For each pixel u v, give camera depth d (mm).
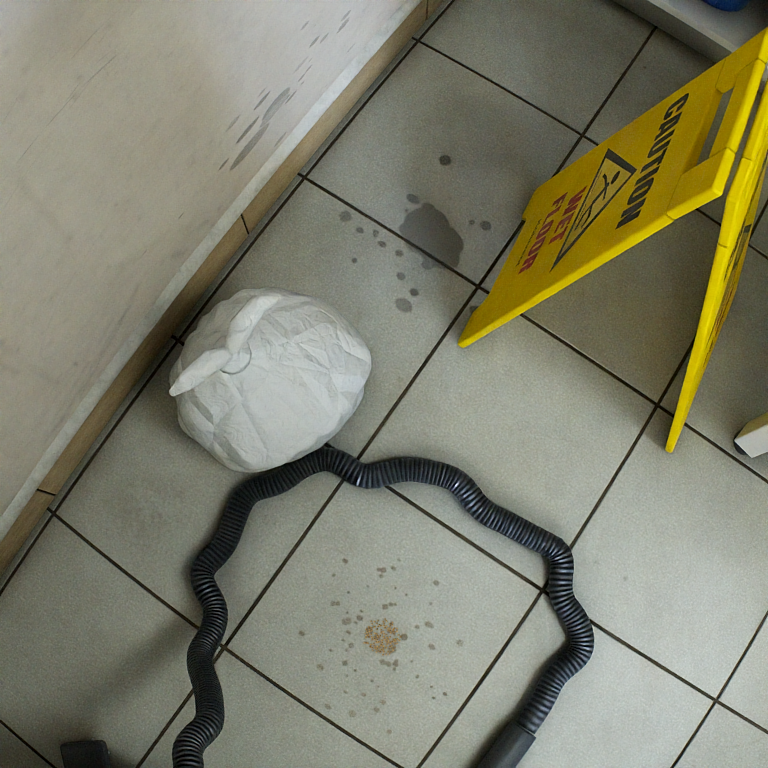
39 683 1078
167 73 808
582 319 1203
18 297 807
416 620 1103
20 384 906
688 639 1090
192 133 930
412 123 1283
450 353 1192
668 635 1092
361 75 1238
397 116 1286
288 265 1226
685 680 1077
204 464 1156
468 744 1060
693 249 1230
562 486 1145
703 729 1057
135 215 928
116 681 1081
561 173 1142
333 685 1082
